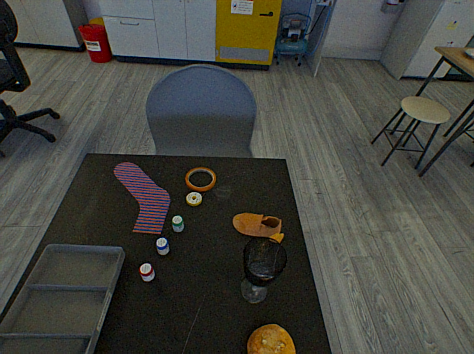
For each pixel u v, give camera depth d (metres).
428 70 3.094
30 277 0.568
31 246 1.406
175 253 0.667
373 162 2.106
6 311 0.552
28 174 1.731
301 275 0.655
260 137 2.201
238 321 0.573
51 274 0.604
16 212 1.536
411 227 1.701
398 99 2.848
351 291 1.385
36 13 2.651
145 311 0.571
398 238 1.635
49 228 0.684
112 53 2.758
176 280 0.621
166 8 2.488
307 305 0.608
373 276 1.452
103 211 0.732
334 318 1.288
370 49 3.478
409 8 3.012
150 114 1.161
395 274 1.471
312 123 2.404
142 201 0.763
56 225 0.691
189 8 2.496
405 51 3.045
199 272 0.639
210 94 1.191
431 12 2.705
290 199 0.818
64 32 2.780
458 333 1.295
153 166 0.864
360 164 2.077
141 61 2.900
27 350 0.508
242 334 0.557
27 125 1.881
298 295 0.621
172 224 0.723
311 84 2.915
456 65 1.722
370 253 1.547
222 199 0.796
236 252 0.683
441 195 1.919
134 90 2.530
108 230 0.694
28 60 2.738
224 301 0.598
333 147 2.193
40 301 0.565
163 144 1.249
